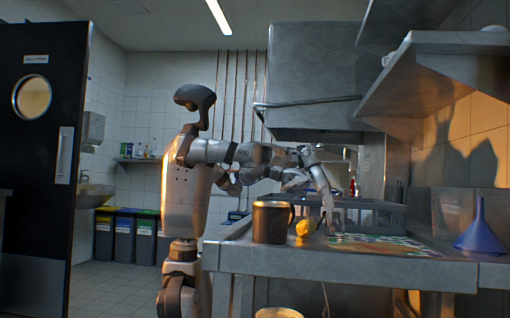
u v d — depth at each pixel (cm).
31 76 232.6
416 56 76.2
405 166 163.6
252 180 129.8
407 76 92.5
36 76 232.0
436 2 115.2
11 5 263.6
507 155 83.8
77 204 336.5
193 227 101.6
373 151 194.3
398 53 80.3
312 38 174.6
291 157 99.2
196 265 103.8
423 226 123.5
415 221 141.2
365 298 161.8
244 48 414.8
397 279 66.6
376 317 160.5
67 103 227.1
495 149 89.5
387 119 149.6
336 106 170.5
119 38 402.0
